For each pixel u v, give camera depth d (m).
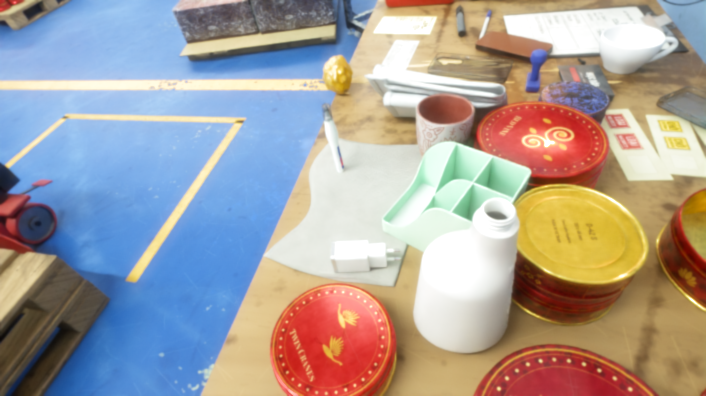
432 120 0.616
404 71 0.660
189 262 1.521
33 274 1.198
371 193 0.598
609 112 0.661
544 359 0.350
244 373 0.435
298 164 1.848
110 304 1.432
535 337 0.420
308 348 0.398
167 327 1.335
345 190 0.609
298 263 0.526
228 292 1.402
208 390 0.427
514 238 0.302
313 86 2.335
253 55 2.743
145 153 2.078
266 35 2.733
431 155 0.544
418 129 0.573
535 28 0.895
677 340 0.400
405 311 0.461
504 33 0.870
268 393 0.416
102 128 2.318
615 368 0.337
